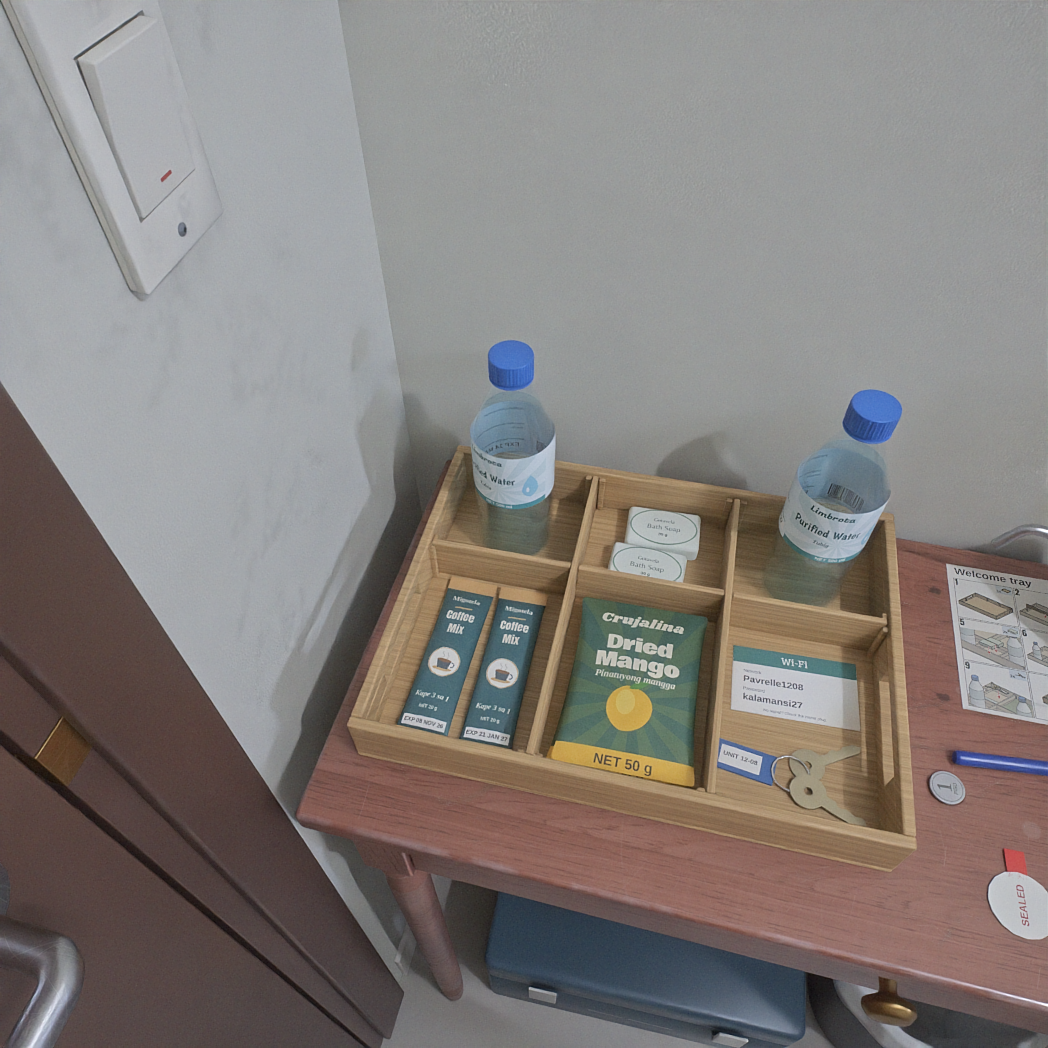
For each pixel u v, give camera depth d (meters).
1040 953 0.494
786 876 0.524
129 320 0.363
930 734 0.584
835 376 0.606
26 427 0.301
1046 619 0.643
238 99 0.411
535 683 0.608
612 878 0.524
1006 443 0.614
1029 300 0.526
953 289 0.533
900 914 0.509
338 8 0.492
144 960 0.478
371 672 0.567
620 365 0.647
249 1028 0.658
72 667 0.350
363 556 0.713
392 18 0.489
